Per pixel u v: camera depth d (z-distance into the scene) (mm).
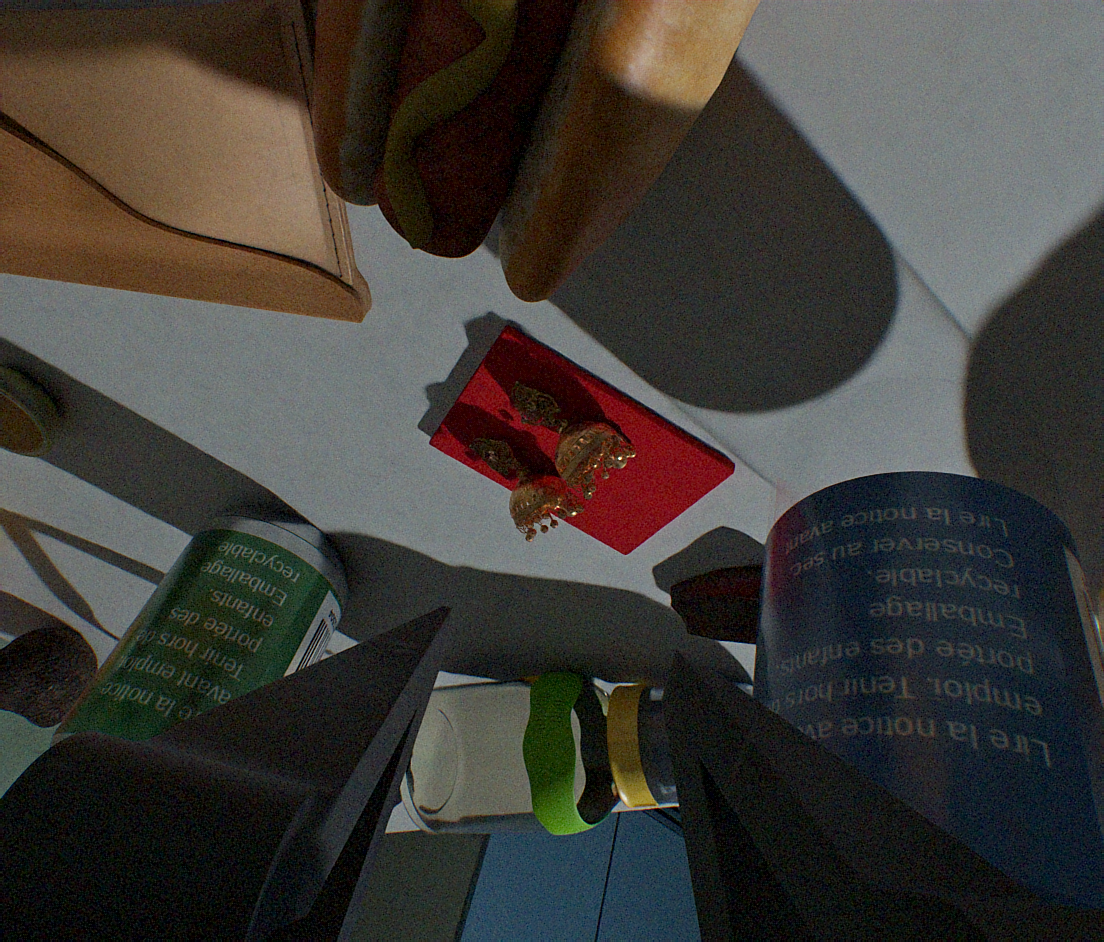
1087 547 201
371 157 130
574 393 207
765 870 99
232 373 246
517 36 105
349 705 85
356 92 119
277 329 226
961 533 143
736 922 93
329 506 287
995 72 131
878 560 144
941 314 165
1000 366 170
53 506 351
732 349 187
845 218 156
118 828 52
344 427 251
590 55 102
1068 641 131
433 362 218
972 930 57
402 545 293
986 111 136
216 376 250
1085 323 158
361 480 269
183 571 273
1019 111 134
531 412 211
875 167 148
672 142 120
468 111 113
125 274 218
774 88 142
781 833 85
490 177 124
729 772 100
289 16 154
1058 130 135
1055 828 108
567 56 108
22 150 172
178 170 171
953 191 147
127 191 177
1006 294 158
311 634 280
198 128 164
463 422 228
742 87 144
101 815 52
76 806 52
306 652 278
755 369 189
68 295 241
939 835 82
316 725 79
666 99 110
